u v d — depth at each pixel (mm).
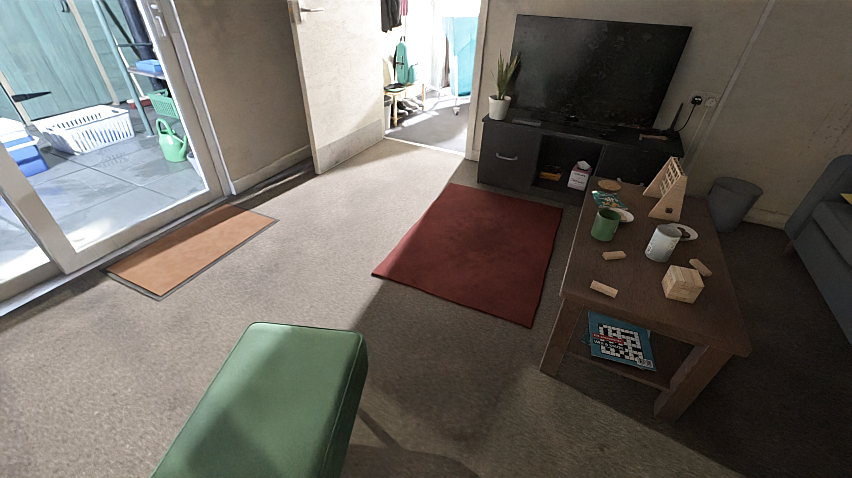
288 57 2501
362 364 1066
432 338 1508
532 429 1216
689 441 1200
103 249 1840
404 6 3522
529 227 2191
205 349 1431
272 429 852
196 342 1457
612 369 1260
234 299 1652
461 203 2398
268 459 791
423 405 1272
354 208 2319
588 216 1493
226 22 2049
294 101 2659
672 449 1178
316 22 2235
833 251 1603
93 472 1074
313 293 1698
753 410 1294
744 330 1023
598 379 1376
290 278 1775
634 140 2116
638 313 1063
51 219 1622
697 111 2177
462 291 1729
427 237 2076
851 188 1690
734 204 2107
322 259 1900
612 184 1722
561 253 2004
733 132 2153
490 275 1827
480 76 2619
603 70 2103
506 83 2278
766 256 2038
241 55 2185
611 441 1192
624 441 1193
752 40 1907
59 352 1400
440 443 1171
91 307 1588
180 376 1334
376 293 1710
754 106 2051
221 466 779
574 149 2570
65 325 1505
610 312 1096
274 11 2303
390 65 3658
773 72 1946
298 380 950
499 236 2106
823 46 1818
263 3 2220
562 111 2314
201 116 2090
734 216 2146
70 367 1350
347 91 2672
